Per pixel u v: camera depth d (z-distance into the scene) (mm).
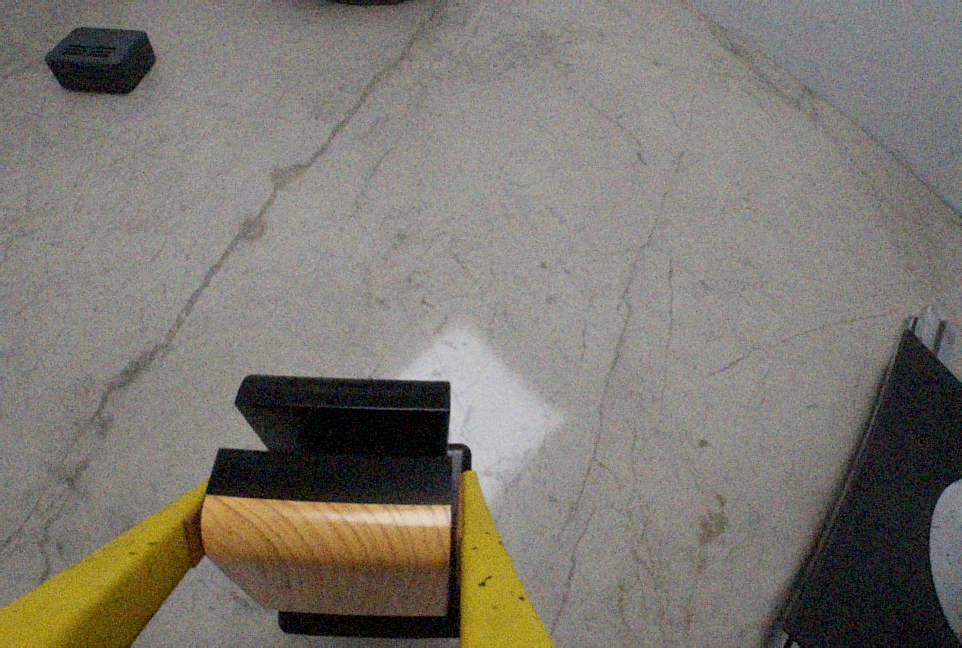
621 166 464
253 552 95
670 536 301
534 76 514
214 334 315
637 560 290
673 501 313
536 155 451
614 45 579
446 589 115
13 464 246
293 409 117
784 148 539
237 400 115
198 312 321
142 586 74
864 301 439
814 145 559
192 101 419
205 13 494
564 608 270
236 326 321
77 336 294
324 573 103
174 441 277
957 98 495
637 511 306
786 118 577
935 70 497
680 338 378
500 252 388
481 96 481
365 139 426
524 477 306
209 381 299
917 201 557
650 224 432
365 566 100
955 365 424
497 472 305
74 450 259
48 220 332
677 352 371
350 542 97
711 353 376
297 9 518
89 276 317
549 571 280
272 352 317
